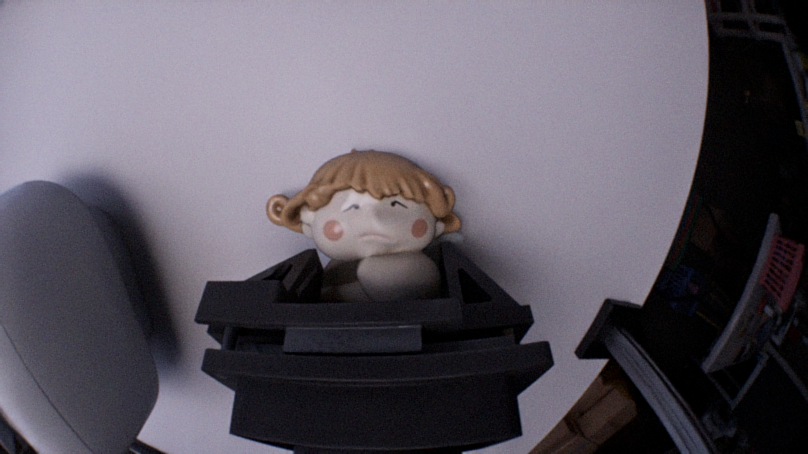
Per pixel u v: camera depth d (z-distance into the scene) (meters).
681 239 0.942
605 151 0.161
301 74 0.141
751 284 0.499
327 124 0.153
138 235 0.170
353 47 0.136
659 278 1.317
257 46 0.132
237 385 0.077
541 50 0.136
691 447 0.085
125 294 0.136
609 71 0.138
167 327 0.202
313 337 0.085
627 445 2.009
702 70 0.124
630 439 2.012
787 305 0.345
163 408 0.252
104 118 0.134
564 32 0.130
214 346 0.210
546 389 0.249
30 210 0.073
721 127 0.919
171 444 0.291
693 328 1.602
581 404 0.922
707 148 0.987
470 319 0.109
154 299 0.191
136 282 0.180
